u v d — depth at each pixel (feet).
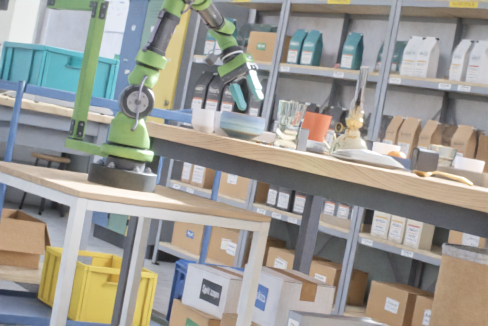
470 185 8.848
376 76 20.011
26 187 9.425
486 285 14.916
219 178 14.999
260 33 23.654
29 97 16.139
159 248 25.302
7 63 14.713
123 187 9.754
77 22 33.270
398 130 19.566
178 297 17.383
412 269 20.625
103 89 14.260
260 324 10.605
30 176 9.387
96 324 14.352
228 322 10.875
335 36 23.792
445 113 20.599
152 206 9.167
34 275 16.350
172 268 25.329
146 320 14.892
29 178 9.396
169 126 11.504
